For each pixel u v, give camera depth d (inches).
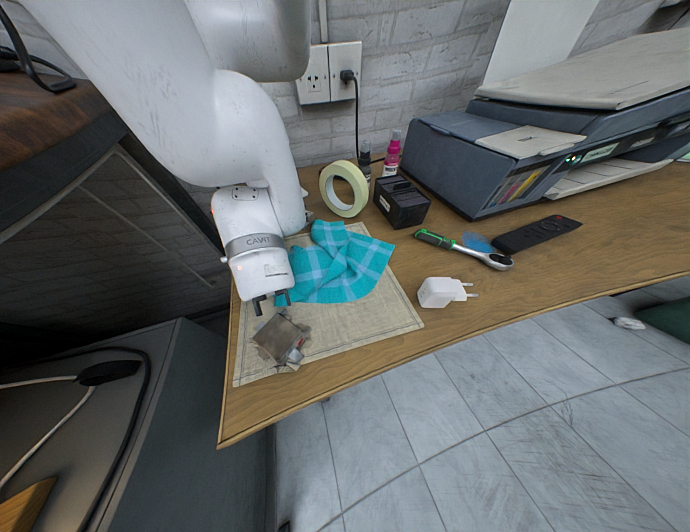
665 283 45.67
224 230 9.05
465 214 15.73
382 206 16.64
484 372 34.61
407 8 18.62
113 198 21.68
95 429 13.55
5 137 9.61
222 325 41.80
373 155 25.69
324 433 29.99
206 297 37.60
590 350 37.18
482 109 16.70
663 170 18.44
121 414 13.85
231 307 11.47
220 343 22.54
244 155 6.96
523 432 30.17
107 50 5.06
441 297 9.62
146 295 32.69
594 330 39.38
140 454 12.67
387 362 9.19
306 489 27.00
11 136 9.78
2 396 15.27
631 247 13.39
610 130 12.74
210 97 6.06
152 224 24.52
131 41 5.02
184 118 5.94
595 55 17.45
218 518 17.55
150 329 17.41
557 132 13.11
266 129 6.87
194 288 34.77
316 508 26.15
